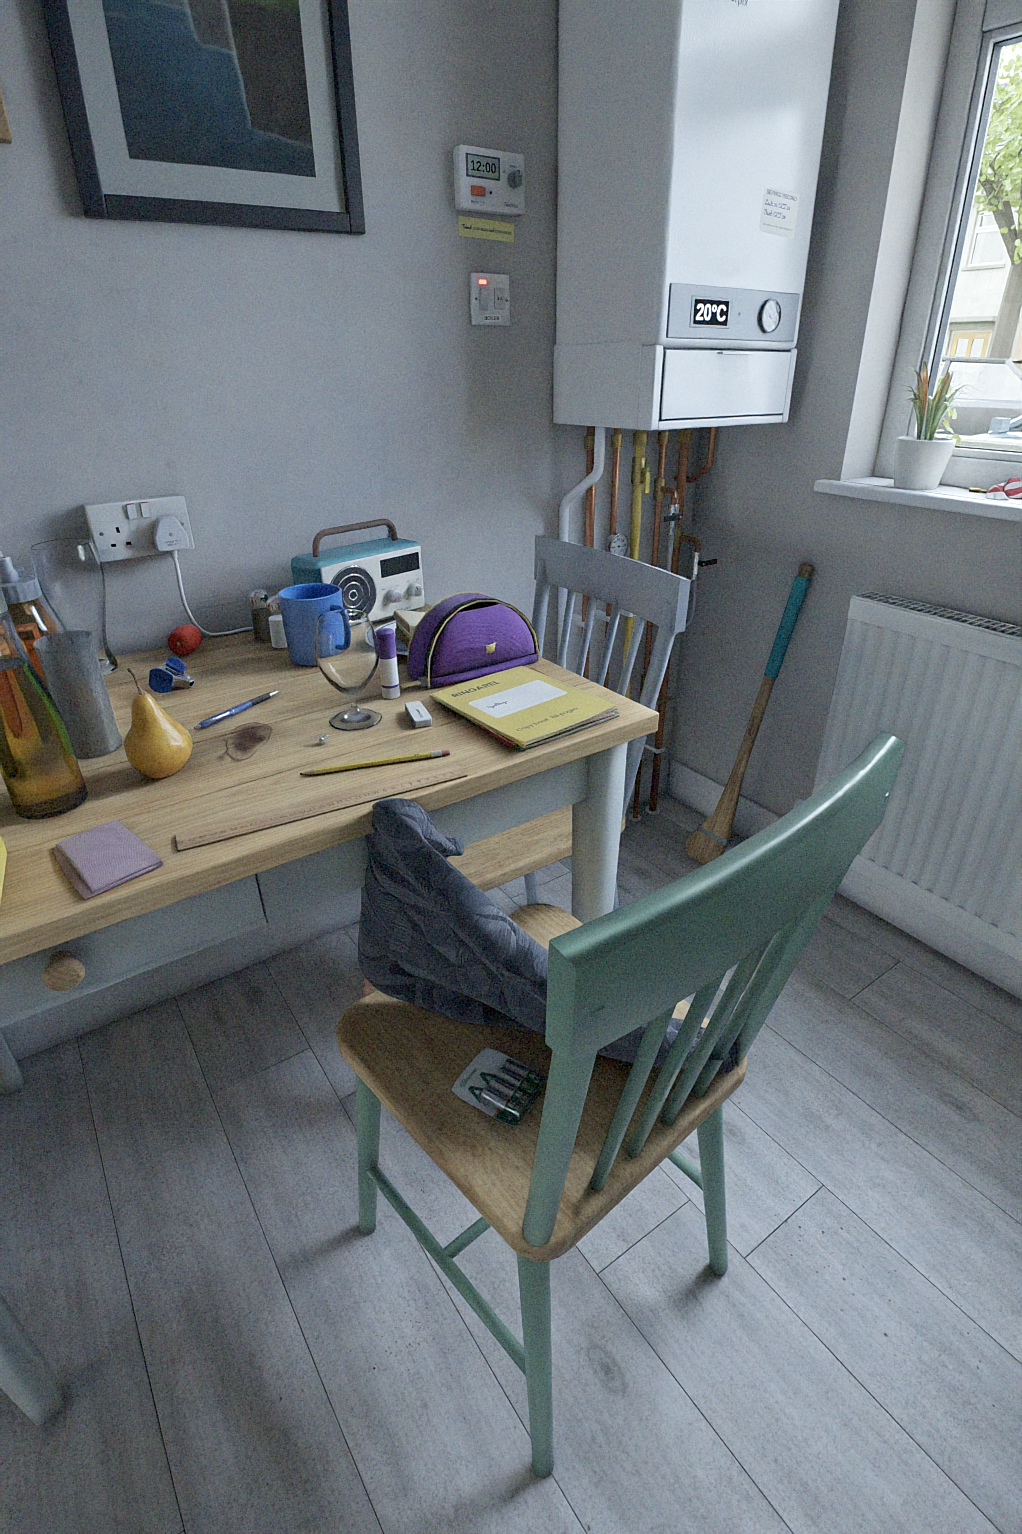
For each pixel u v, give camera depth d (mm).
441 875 755
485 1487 830
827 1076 1332
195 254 1069
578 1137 753
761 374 1411
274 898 792
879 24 1204
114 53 921
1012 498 1301
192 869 678
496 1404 903
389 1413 896
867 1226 1090
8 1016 671
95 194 960
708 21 1068
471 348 1369
